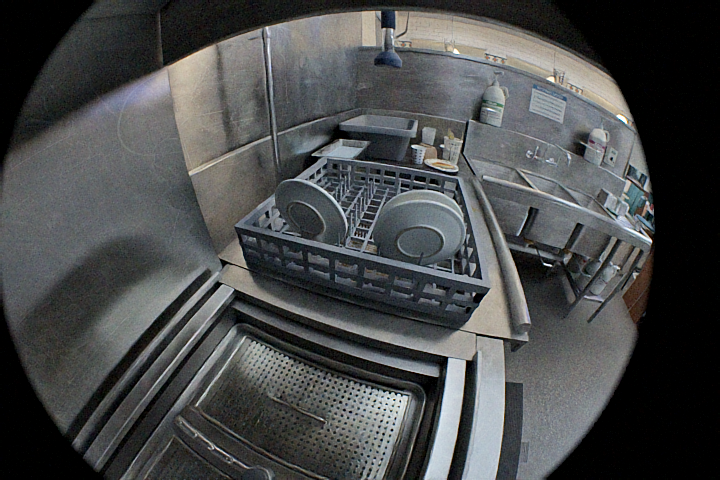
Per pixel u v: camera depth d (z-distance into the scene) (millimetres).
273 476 218
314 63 806
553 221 864
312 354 407
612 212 694
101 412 177
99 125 181
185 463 219
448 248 394
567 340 904
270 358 428
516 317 324
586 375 636
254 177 604
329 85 993
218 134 497
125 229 261
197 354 357
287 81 685
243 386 371
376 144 1070
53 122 115
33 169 107
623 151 610
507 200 954
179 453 233
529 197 822
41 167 118
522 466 417
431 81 1184
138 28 161
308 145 852
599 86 1382
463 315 352
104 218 224
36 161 109
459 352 310
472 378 263
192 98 391
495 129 1125
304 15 149
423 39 2660
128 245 270
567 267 1172
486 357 291
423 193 375
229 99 490
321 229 468
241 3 151
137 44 175
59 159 140
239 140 573
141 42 179
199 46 197
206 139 468
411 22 2573
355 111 1304
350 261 384
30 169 103
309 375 397
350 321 382
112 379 230
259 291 442
